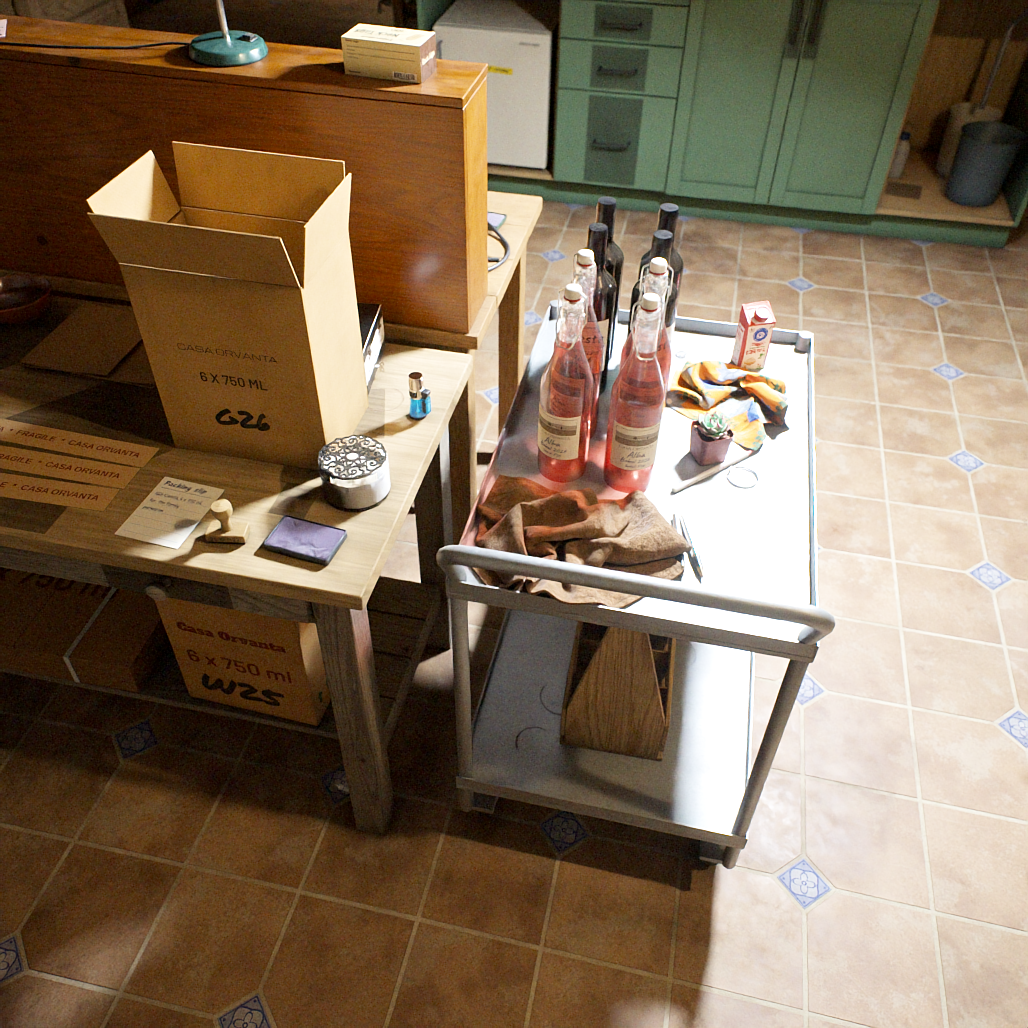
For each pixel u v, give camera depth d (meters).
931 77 3.723
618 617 1.239
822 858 1.768
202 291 1.255
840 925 1.677
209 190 1.358
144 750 1.919
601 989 1.592
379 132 1.489
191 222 1.393
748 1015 1.567
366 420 1.530
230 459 1.453
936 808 1.848
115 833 1.787
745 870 1.749
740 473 1.475
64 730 1.952
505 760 1.660
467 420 1.875
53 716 1.976
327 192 1.321
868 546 2.378
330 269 1.304
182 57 1.532
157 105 1.544
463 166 1.495
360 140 1.505
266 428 1.399
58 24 1.639
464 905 1.692
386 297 1.693
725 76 3.300
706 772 1.648
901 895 1.719
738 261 3.465
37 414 1.529
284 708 1.692
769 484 1.457
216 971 1.607
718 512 1.408
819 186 3.480
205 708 1.737
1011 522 2.450
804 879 1.737
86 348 1.650
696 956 1.634
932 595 2.258
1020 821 1.832
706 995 1.588
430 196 1.542
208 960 1.620
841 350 3.035
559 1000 1.579
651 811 1.592
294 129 1.518
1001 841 1.800
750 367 1.680
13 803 1.831
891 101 3.240
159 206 1.336
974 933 1.673
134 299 1.291
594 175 3.628
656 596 1.097
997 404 2.828
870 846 1.787
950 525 2.438
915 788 1.878
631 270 3.405
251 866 1.741
